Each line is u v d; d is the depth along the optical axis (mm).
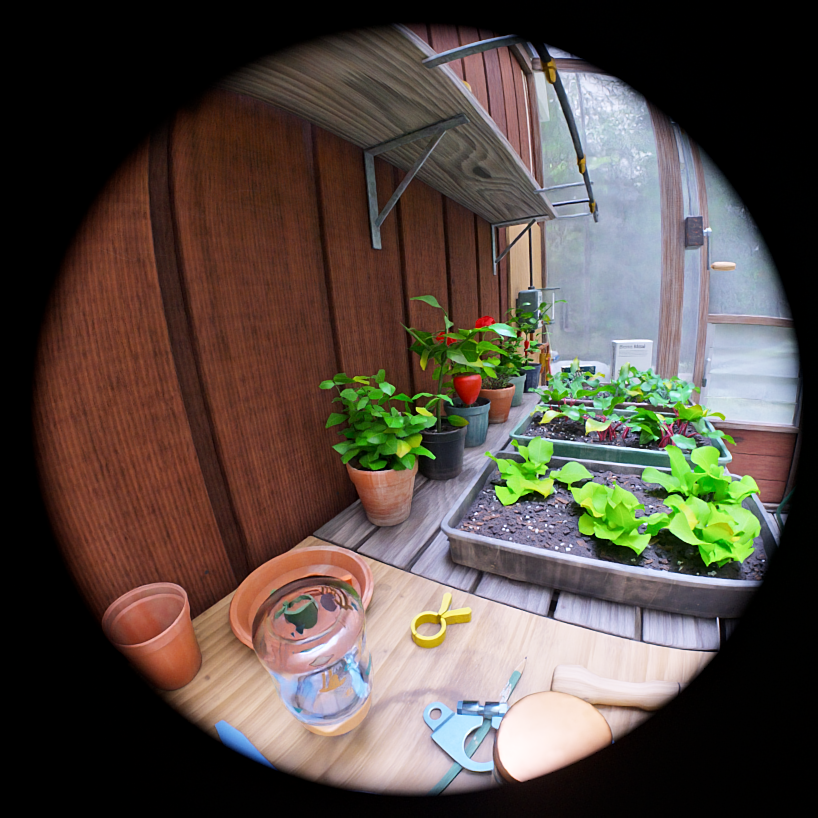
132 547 295
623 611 295
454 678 254
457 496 537
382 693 245
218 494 387
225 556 386
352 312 556
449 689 245
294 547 439
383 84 366
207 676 255
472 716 212
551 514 391
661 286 1006
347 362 554
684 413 506
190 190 317
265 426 428
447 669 262
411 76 353
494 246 1134
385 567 392
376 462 439
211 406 365
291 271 444
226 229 359
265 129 380
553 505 410
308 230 462
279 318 434
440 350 553
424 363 538
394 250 645
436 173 667
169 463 327
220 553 380
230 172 352
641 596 287
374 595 350
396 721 222
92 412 263
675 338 999
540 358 1640
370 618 321
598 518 354
